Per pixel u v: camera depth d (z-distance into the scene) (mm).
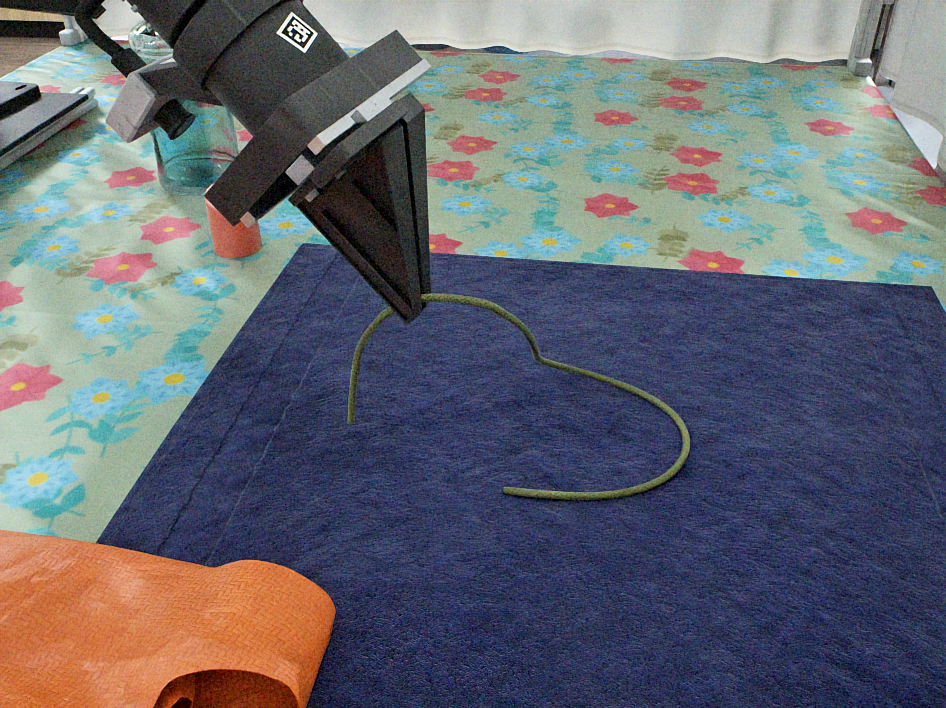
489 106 988
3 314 633
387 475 486
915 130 3326
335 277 666
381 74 392
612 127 932
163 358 586
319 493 474
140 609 395
